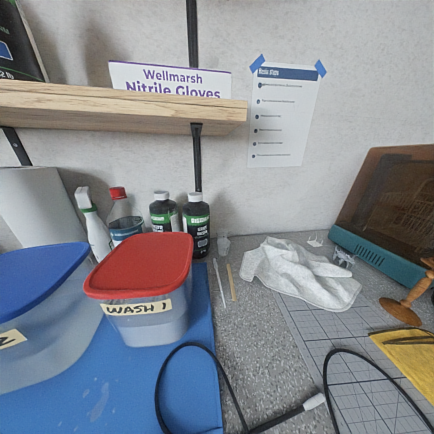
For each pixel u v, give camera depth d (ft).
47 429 0.515
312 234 1.896
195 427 0.525
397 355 0.705
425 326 0.868
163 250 0.777
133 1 0.940
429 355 0.709
